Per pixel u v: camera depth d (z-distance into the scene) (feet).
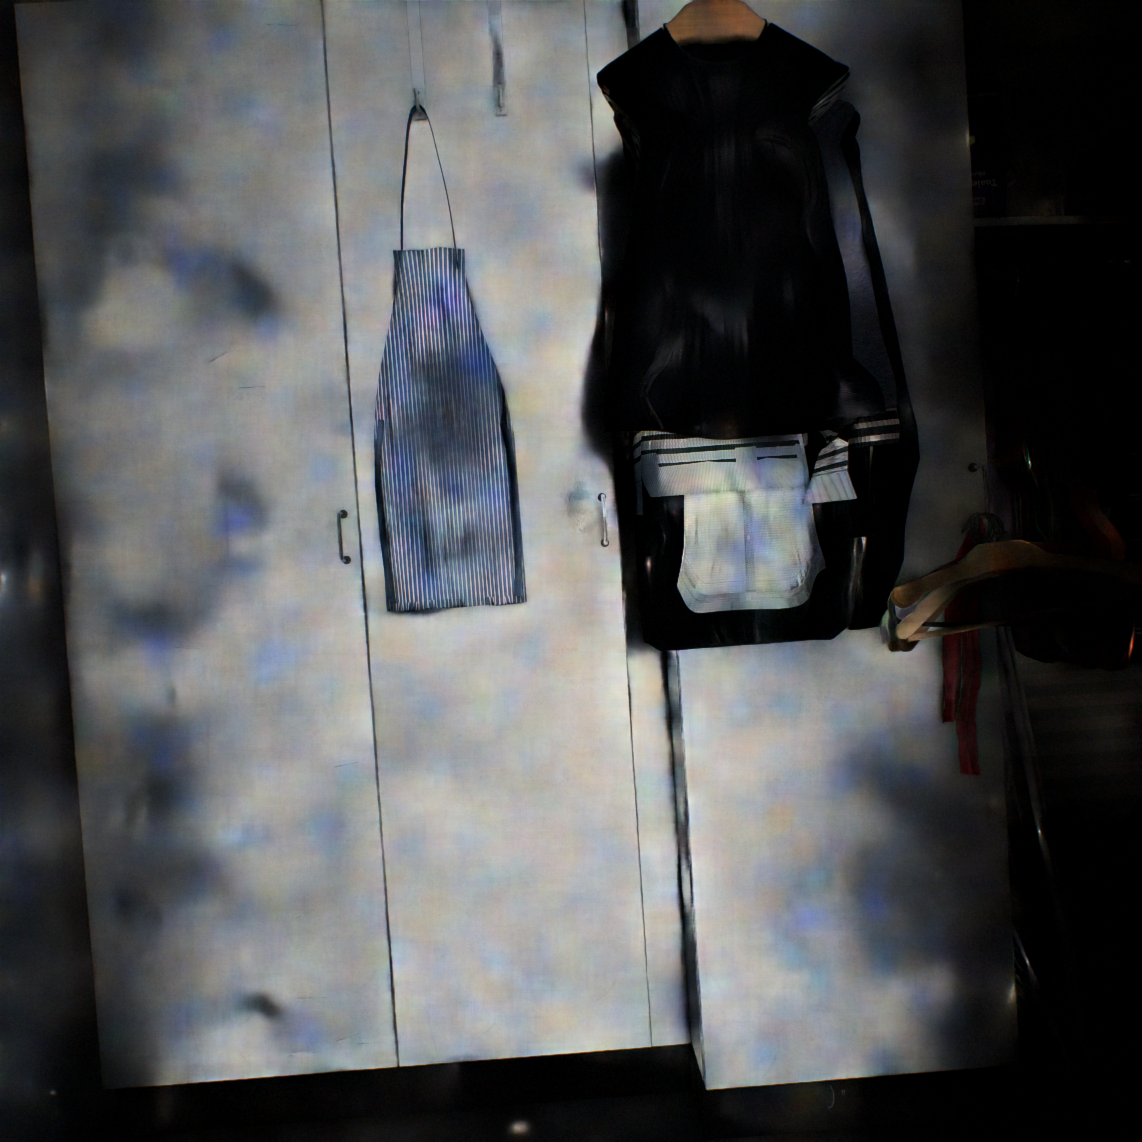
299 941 5.208
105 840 5.167
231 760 5.173
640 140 4.038
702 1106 4.973
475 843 5.218
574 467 5.177
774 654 4.769
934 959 4.830
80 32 5.052
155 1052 5.204
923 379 4.751
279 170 5.096
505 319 5.147
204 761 5.169
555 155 5.131
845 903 4.811
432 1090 5.397
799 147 3.889
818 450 4.504
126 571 5.132
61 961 5.083
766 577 4.295
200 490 5.131
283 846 5.192
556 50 5.116
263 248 5.105
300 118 5.092
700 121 3.916
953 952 4.831
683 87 3.973
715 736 4.772
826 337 3.945
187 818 5.175
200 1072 5.213
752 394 3.994
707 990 4.805
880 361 4.380
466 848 5.217
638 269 3.873
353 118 5.099
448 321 5.032
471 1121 5.284
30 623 5.002
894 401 4.382
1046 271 5.724
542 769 5.216
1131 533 5.215
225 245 5.100
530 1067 5.408
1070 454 4.917
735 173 3.951
